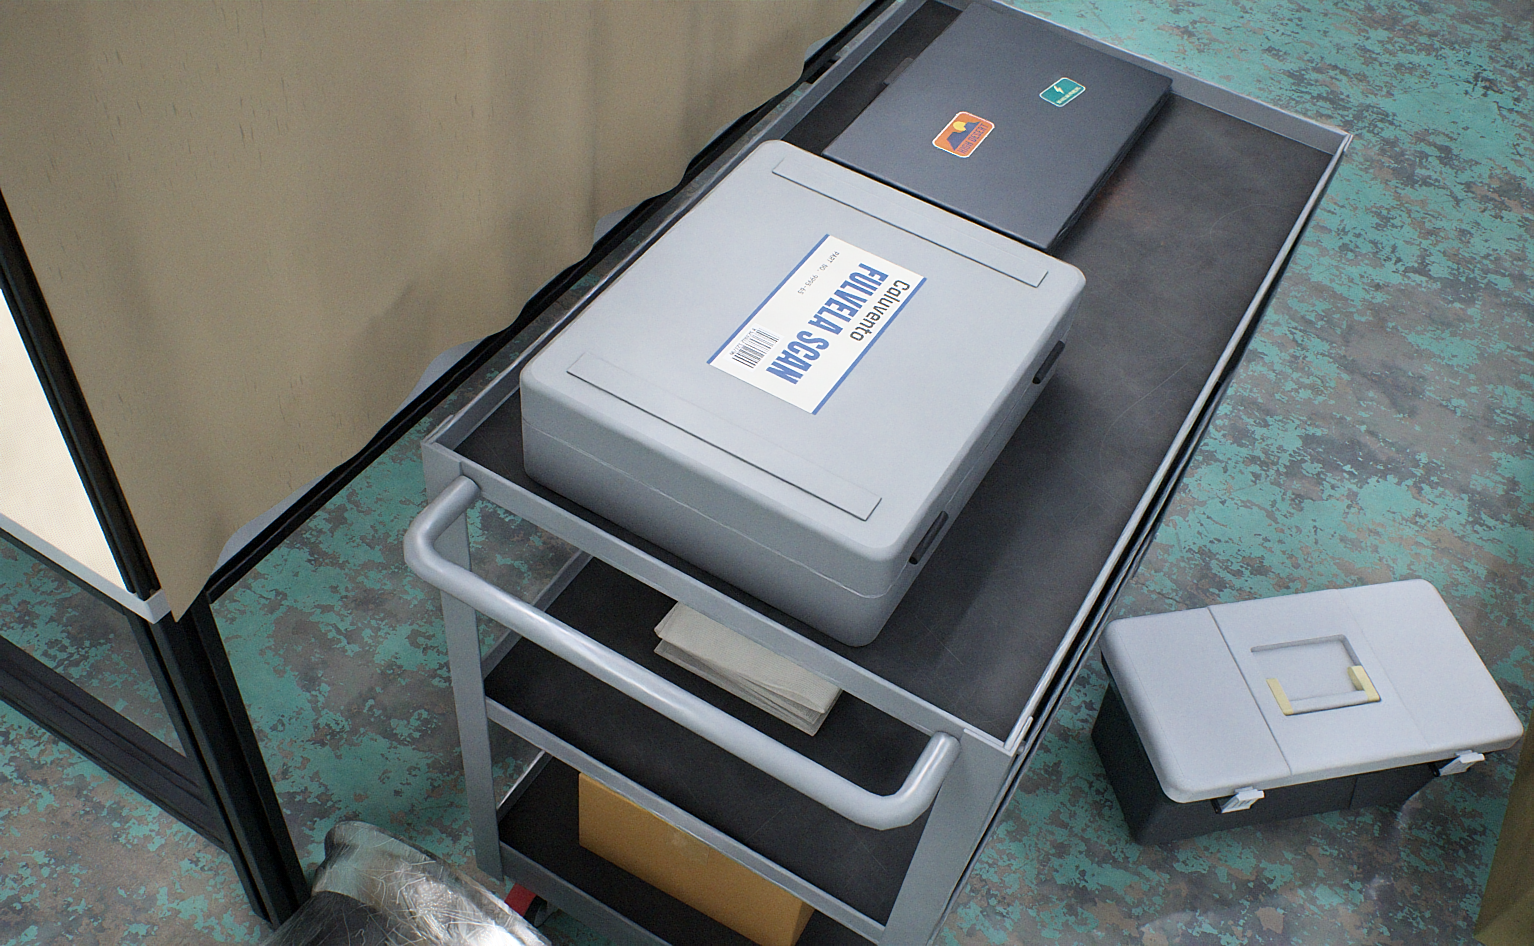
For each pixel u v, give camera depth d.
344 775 1.823
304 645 1.942
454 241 1.252
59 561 1.174
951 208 1.310
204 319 1.022
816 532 0.944
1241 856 1.879
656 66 1.392
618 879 1.559
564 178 1.348
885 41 1.526
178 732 1.352
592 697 1.358
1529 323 2.659
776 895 1.426
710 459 0.970
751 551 0.994
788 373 1.031
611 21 1.314
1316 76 3.140
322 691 1.899
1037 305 1.107
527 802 1.607
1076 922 1.795
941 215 1.168
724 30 1.506
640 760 1.320
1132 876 1.844
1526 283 2.737
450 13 1.086
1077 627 1.016
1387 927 1.834
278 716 1.868
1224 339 1.269
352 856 1.308
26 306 0.887
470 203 1.231
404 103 1.108
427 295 1.270
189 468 1.079
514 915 1.199
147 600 1.130
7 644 1.643
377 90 1.062
